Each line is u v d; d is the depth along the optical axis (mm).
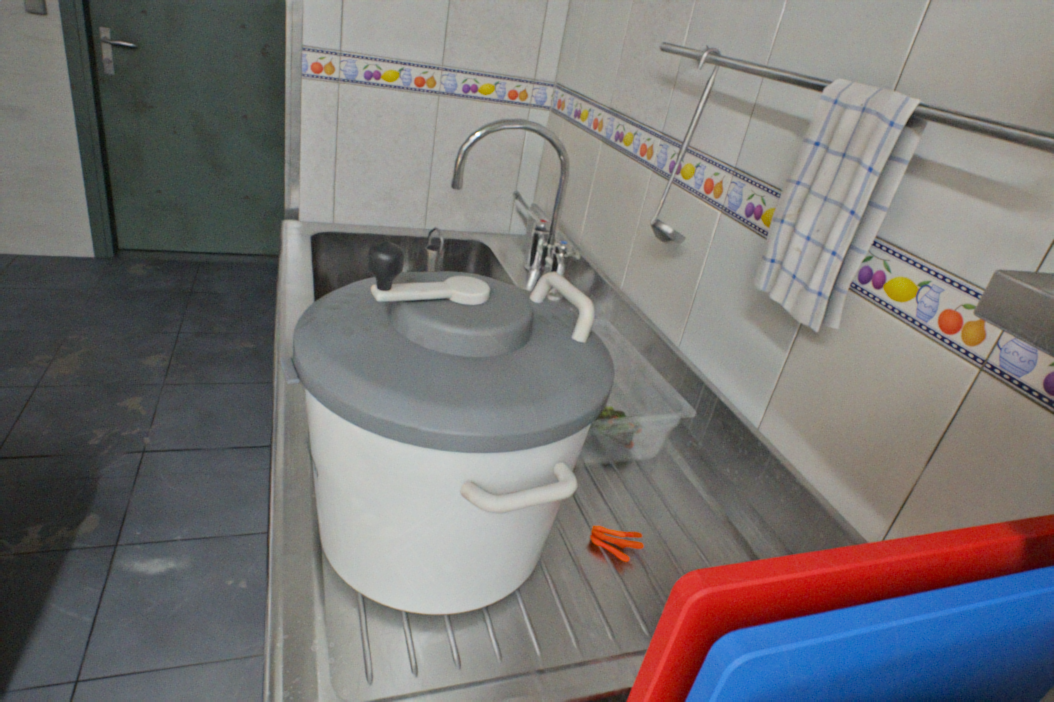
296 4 1494
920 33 740
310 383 589
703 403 1094
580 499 930
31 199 3013
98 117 2964
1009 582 436
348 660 648
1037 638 478
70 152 2970
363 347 611
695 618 395
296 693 602
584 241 1603
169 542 1787
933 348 728
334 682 625
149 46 2953
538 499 574
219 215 3418
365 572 680
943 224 716
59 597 1580
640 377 1271
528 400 586
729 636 358
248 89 3169
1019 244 639
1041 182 620
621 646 721
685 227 1193
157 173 3225
